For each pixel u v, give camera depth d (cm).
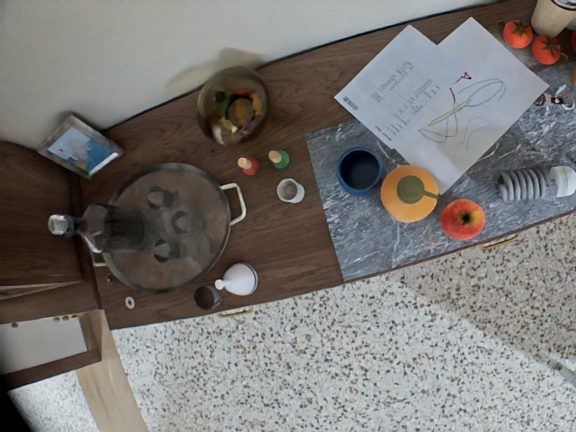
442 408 144.3
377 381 146.6
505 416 143.1
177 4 50.9
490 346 148.6
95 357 141.2
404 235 72.5
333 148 75.1
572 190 69.1
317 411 144.1
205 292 70.8
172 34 57.3
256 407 143.9
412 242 72.2
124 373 144.6
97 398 141.1
